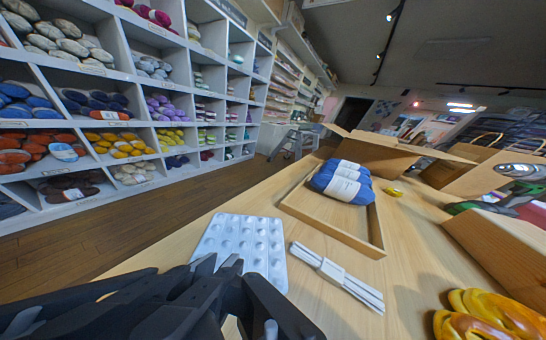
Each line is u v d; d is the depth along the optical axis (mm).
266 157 2384
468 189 487
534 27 1335
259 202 288
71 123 642
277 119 2804
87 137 820
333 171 398
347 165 455
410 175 664
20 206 697
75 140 797
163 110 947
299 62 2359
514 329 128
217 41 1015
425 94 3717
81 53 577
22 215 706
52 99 599
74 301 58
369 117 4495
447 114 6016
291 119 3025
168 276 68
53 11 630
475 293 162
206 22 996
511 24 1347
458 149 557
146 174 1098
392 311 153
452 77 2686
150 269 82
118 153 869
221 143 1528
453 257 238
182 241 186
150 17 724
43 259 616
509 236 216
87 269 609
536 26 1321
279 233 217
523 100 3016
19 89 594
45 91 611
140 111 877
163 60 987
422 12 1391
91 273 599
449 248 257
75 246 683
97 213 868
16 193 641
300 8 1629
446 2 1247
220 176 1537
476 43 1637
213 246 184
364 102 7360
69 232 738
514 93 2905
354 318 142
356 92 4395
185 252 173
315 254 187
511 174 272
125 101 859
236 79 1405
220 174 1578
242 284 75
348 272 184
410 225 301
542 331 125
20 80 654
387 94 4040
